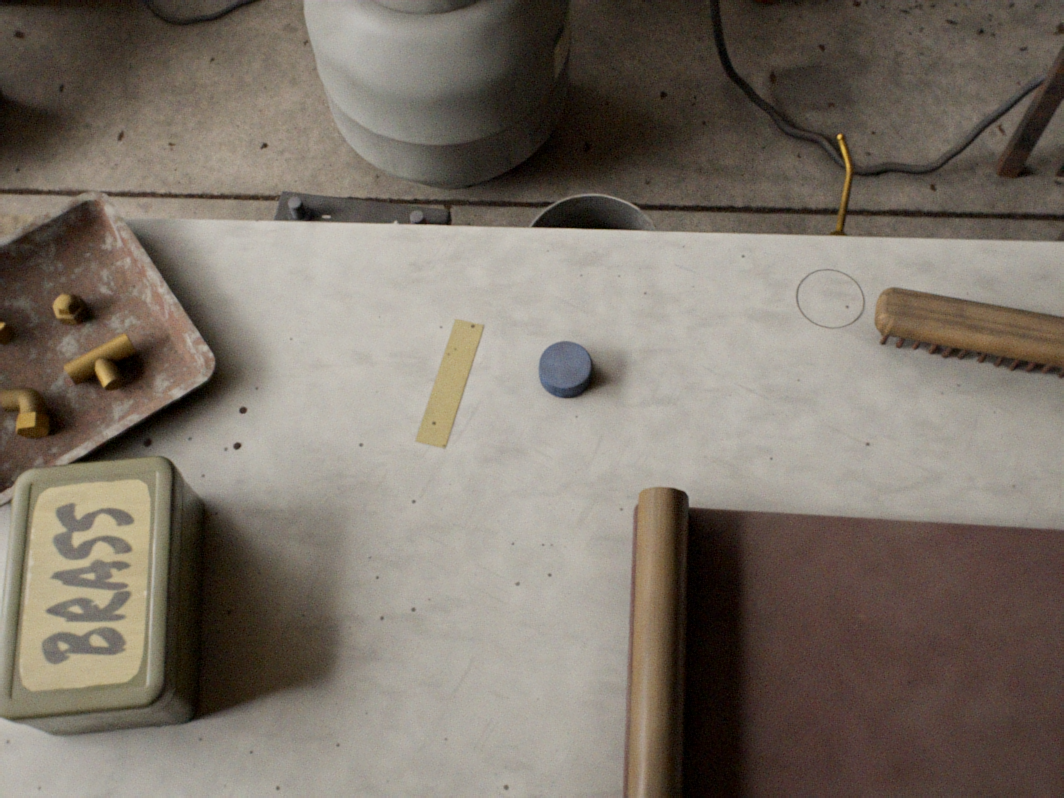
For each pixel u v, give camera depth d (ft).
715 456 2.893
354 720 2.644
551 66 4.411
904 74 5.218
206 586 2.785
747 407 2.946
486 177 4.702
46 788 2.598
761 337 3.029
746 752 2.544
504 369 3.008
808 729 2.561
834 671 2.613
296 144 5.138
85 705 2.416
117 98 5.270
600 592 2.755
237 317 3.092
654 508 2.668
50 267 3.164
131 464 2.640
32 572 2.541
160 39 5.409
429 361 3.023
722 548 2.739
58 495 2.615
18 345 3.065
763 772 2.526
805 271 3.109
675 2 5.427
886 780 2.512
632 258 3.138
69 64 5.360
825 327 3.036
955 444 2.891
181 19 5.423
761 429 2.920
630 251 3.148
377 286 3.121
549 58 4.354
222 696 2.674
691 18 5.384
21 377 3.025
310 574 2.791
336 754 2.614
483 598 2.756
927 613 2.662
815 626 2.656
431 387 2.991
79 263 3.167
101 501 2.607
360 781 2.588
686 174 5.021
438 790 2.576
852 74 5.226
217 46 5.383
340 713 2.652
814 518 2.764
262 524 2.847
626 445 2.911
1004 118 5.104
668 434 2.921
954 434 2.902
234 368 3.028
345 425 2.952
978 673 2.603
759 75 5.236
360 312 3.089
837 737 2.553
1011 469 2.859
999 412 2.924
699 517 2.772
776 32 5.337
